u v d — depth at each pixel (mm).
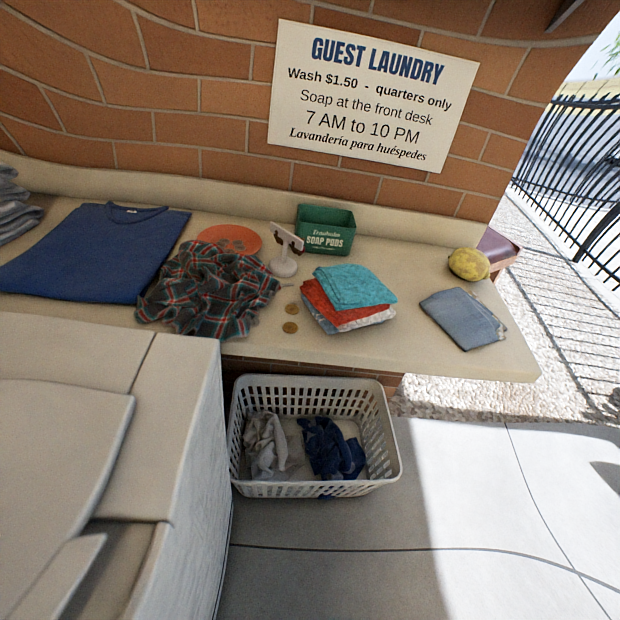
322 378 1261
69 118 662
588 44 595
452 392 1647
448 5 545
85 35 582
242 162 739
